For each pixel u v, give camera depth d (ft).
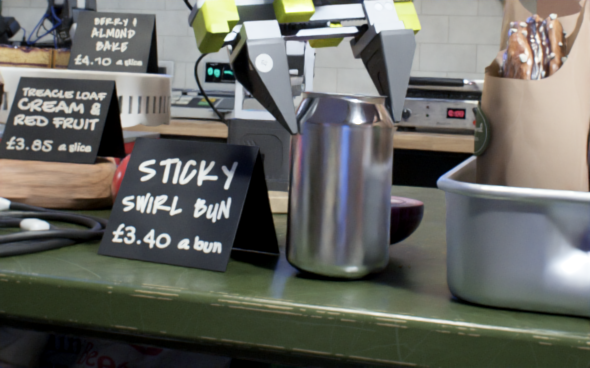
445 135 9.036
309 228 1.851
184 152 2.080
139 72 3.695
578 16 1.943
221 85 11.173
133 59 3.726
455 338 1.569
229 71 11.150
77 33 3.793
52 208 2.660
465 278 1.692
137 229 2.017
